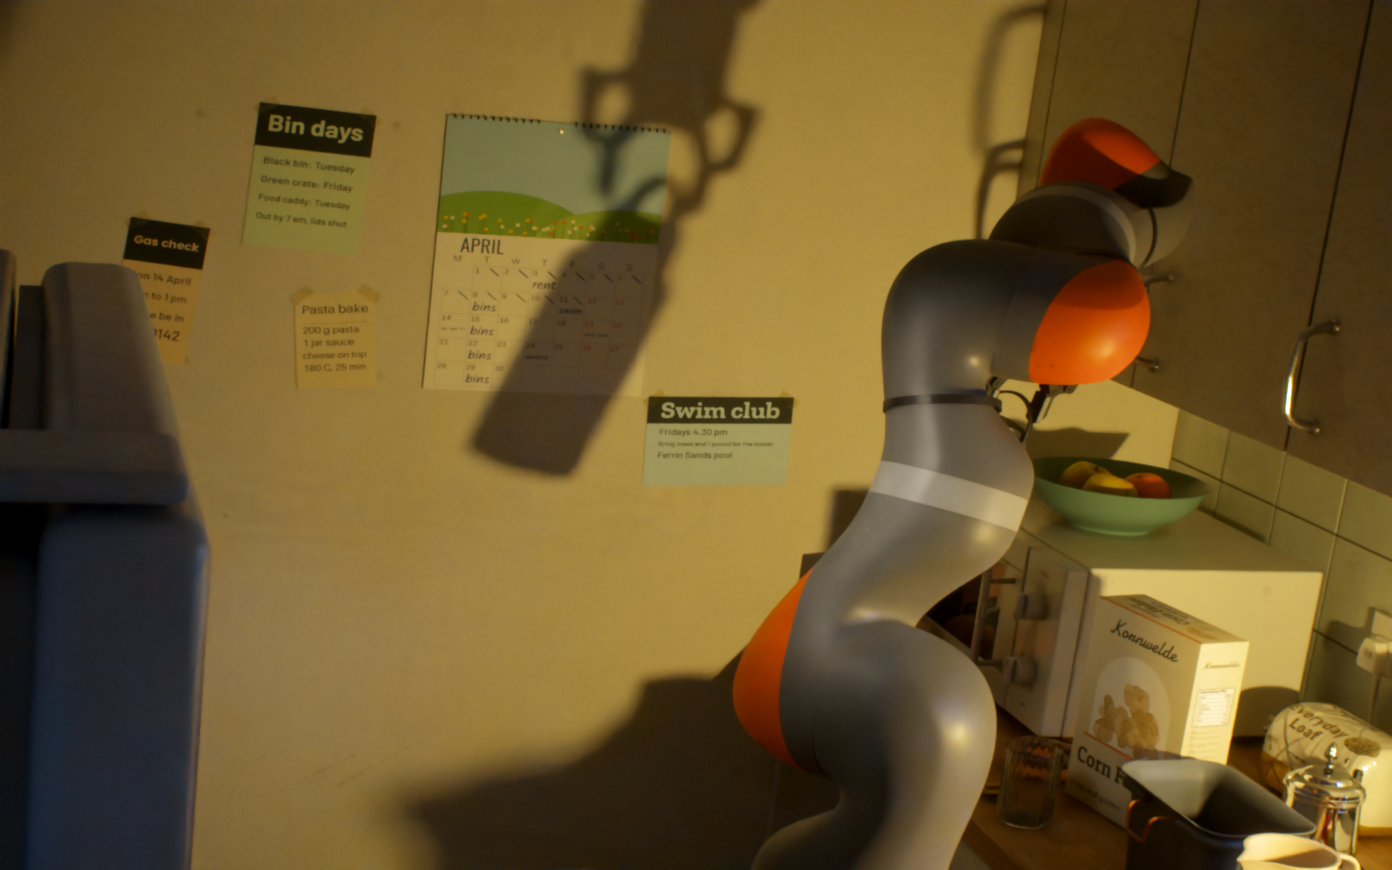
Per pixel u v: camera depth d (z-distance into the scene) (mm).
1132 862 2363
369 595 3046
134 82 2775
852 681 1884
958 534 1906
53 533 637
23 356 921
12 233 2787
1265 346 2487
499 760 3167
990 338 1927
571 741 3189
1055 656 2750
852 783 1897
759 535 3177
